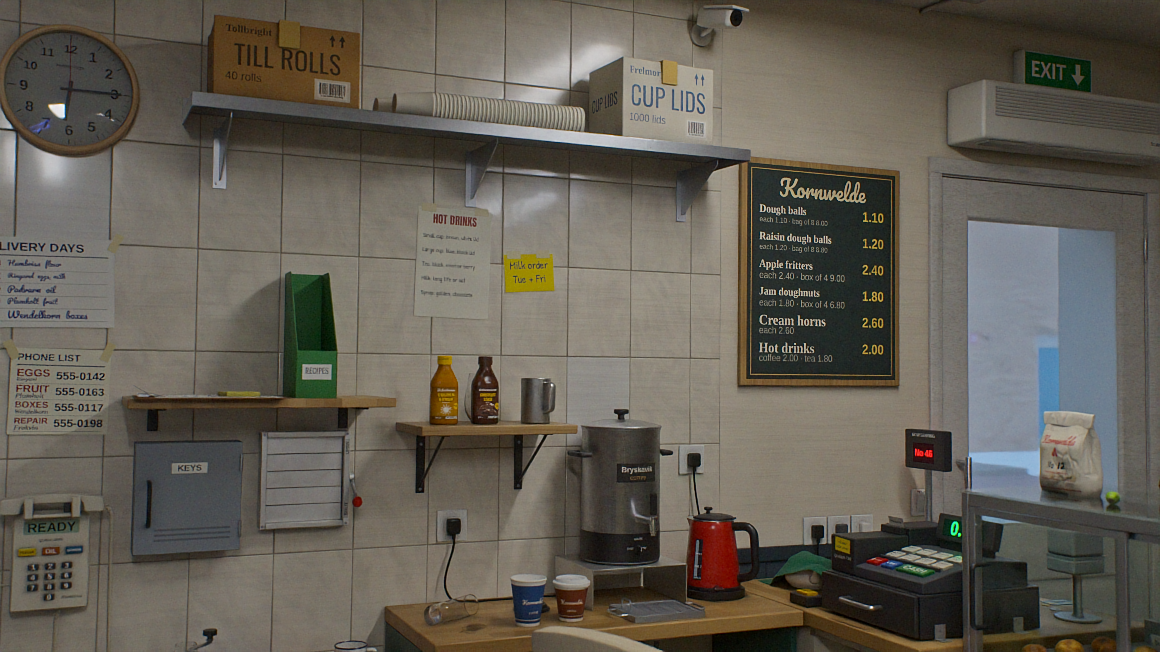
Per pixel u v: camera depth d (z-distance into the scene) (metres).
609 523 3.031
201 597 2.816
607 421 3.094
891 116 3.736
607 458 3.040
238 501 2.776
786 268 3.526
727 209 3.470
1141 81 4.204
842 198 3.621
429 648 2.622
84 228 2.737
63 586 2.629
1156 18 3.908
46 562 2.624
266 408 2.893
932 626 2.694
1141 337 4.165
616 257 3.311
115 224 2.765
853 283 3.627
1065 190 4.040
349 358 2.983
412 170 3.070
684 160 3.396
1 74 2.637
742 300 3.457
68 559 2.642
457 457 3.094
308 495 2.898
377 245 3.024
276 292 2.913
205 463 2.748
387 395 3.021
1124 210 4.152
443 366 2.894
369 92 3.029
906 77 3.767
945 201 3.819
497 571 3.132
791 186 3.543
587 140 3.019
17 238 2.675
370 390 3.003
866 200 3.659
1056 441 2.614
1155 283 4.180
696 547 3.148
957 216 3.838
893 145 3.736
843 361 3.601
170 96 2.826
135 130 2.790
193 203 2.839
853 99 3.676
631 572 3.277
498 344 3.153
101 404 2.735
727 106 3.482
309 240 2.951
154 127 2.808
